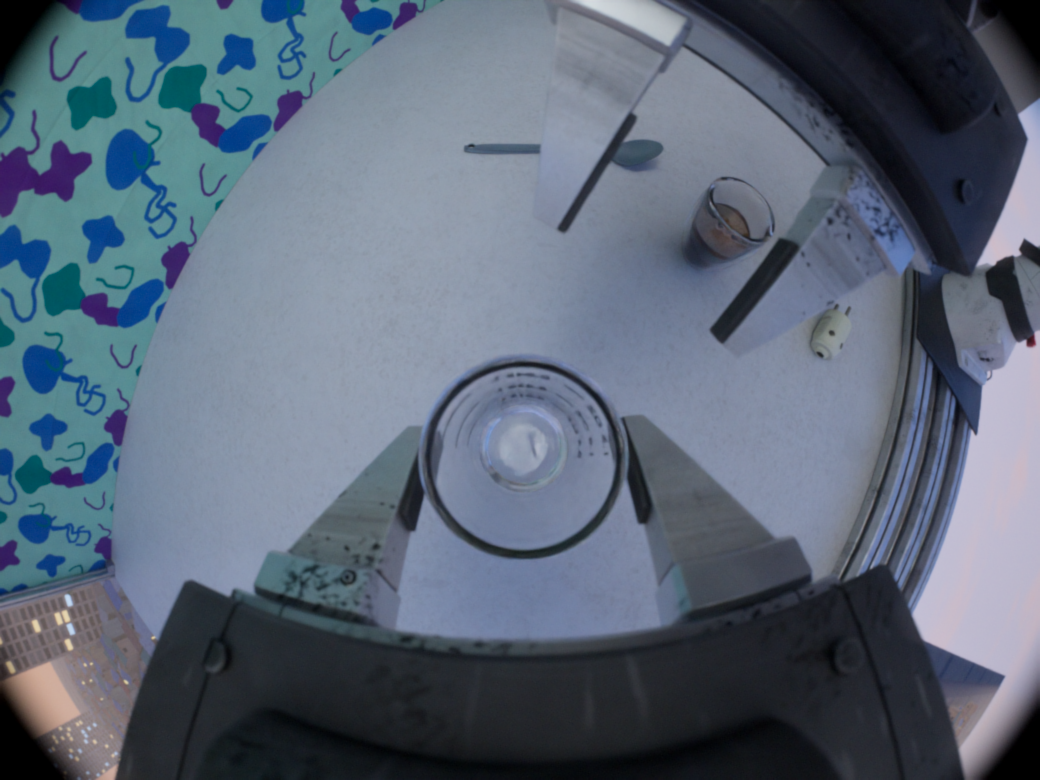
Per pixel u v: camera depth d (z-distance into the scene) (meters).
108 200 0.155
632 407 0.283
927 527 0.233
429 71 0.338
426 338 0.293
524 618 0.264
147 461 0.288
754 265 0.295
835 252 0.054
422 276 0.300
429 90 0.332
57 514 0.155
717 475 0.273
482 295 0.296
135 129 0.139
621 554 0.269
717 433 0.278
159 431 0.292
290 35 0.231
